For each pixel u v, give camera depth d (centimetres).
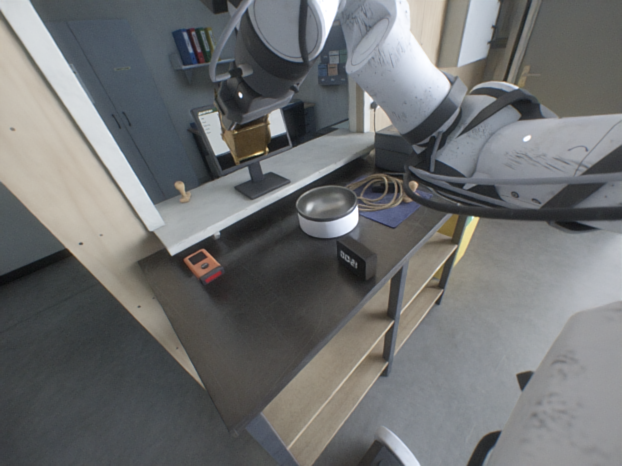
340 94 330.2
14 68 52.1
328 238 80.2
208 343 55.5
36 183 60.4
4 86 52.1
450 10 147.9
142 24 261.5
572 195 19.5
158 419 126.6
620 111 180.6
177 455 114.1
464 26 147.0
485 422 110.6
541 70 198.2
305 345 52.4
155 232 80.4
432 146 30.1
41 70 54.0
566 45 183.3
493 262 182.3
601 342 7.7
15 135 55.5
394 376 129.5
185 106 315.6
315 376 85.0
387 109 28.7
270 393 46.1
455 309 155.8
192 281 71.8
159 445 117.9
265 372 49.0
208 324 59.5
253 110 35.7
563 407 6.7
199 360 52.6
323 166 107.5
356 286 63.3
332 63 305.1
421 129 28.8
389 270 66.3
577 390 6.9
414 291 107.9
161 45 278.0
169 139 278.8
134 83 241.2
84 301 199.6
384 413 117.4
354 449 108.4
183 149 292.4
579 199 19.1
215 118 77.7
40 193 61.5
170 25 276.9
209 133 77.6
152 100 255.5
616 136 18.0
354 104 133.5
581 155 19.3
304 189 109.8
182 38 268.5
